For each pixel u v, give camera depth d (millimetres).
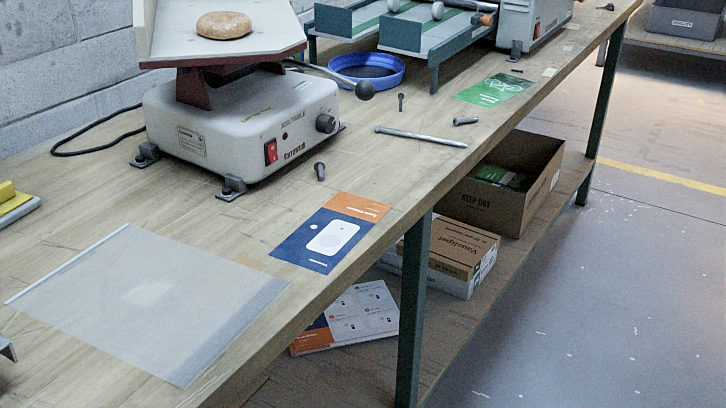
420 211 1105
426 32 1552
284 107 1118
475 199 2107
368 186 1124
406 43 1432
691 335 2055
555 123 3380
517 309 2148
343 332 1707
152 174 1150
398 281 1913
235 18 1049
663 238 2507
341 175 1155
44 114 1297
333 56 1680
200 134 1093
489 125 1339
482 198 2092
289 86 1198
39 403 717
